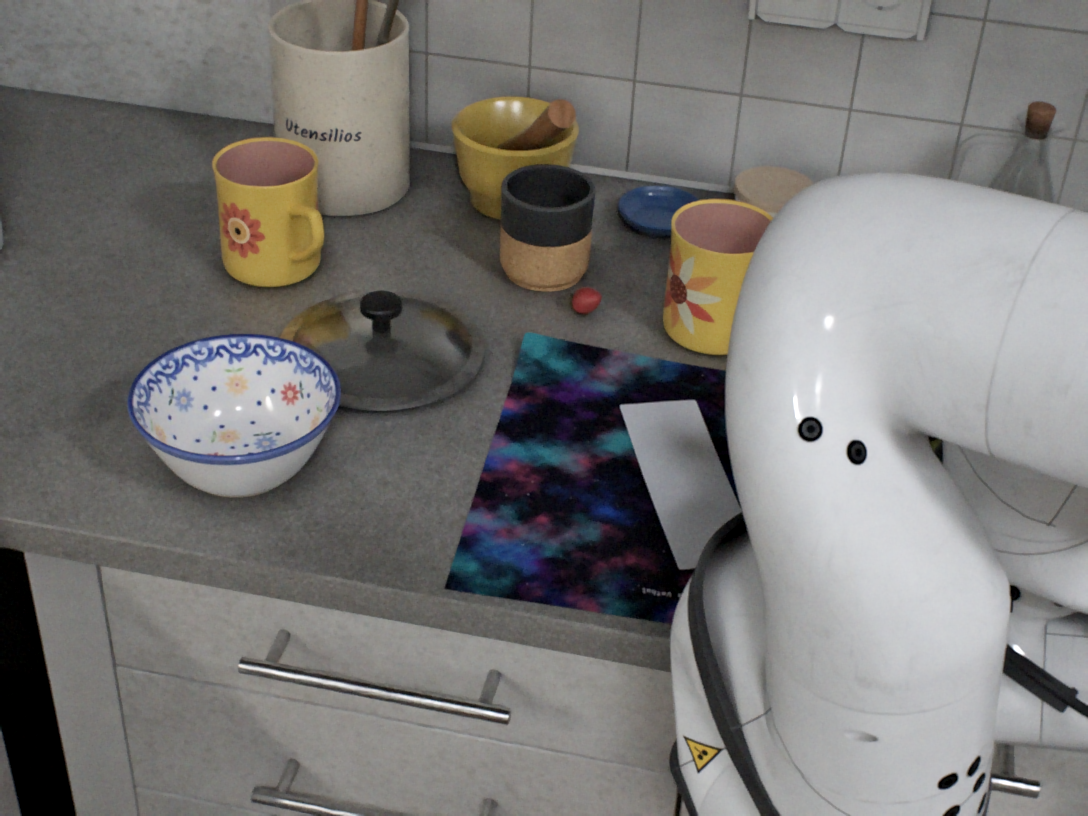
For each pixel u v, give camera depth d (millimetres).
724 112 1495
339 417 1232
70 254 1401
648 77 1490
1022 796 1126
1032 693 786
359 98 1403
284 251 1349
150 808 1354
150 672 1253
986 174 1475
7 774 1329
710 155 1523
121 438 1200
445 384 1256
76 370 1266
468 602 1076
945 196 518
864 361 516
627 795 1215
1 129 1578
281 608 1176
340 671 1202
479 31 1500
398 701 1142
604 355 1302
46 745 2116
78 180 1505
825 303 515
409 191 1515
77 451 1186
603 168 1556
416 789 1264
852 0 1397
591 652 1077
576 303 1345
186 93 1617
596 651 1076
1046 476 640
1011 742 815
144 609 1208
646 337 1337
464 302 1367
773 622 554
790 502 514
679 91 1492
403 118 1455
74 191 1488
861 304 512
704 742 725
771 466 516
